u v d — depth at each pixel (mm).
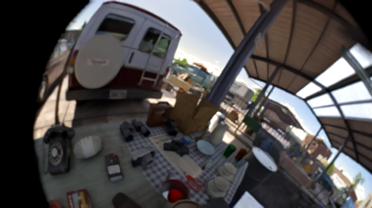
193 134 851
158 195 326
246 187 1293
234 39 4486
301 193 2595
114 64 692
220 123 830
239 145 3238
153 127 642
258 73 8776
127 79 1156
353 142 2720
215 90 1835
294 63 4009
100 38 292
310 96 6665
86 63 333
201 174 547
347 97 2172
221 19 2898
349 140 3236
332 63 1677
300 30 1590
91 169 194
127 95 1268
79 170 141
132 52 915
